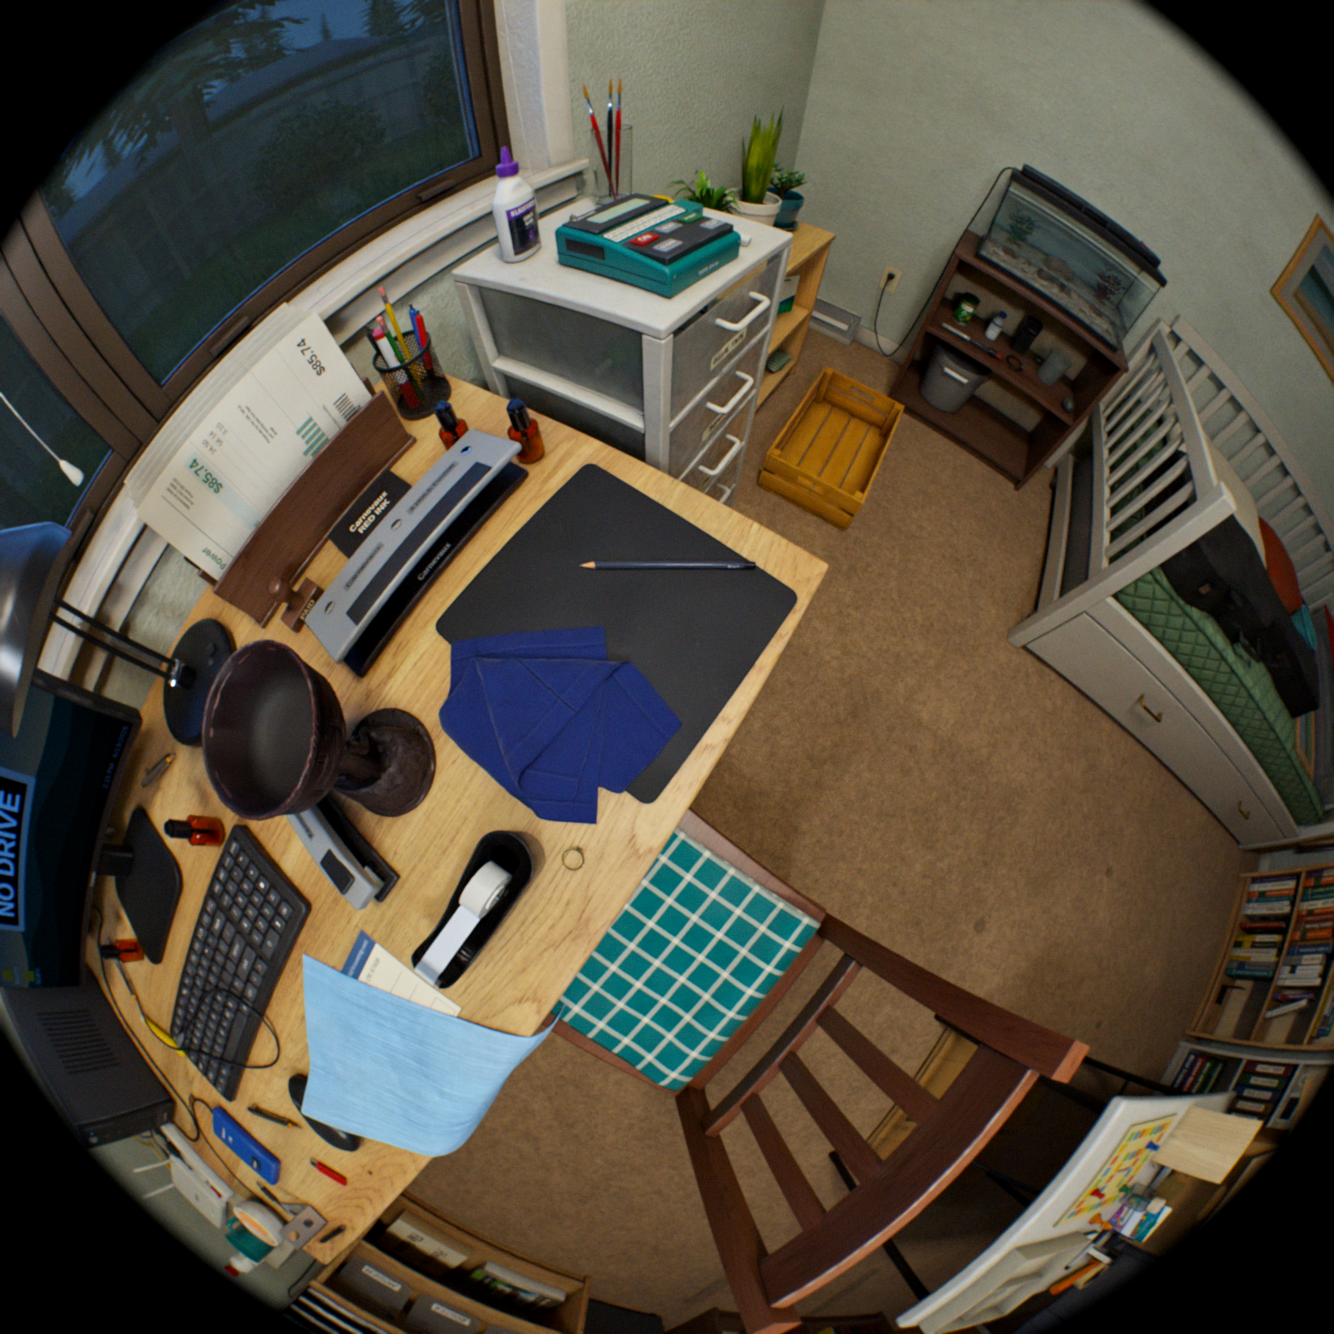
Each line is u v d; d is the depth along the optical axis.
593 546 0.487
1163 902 0.978
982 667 1.258
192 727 0.376
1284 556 0.751
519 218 0.447
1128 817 1.098
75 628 0.216
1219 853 1.017
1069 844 1.077
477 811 0.397
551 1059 0.867
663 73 0.511
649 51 0.439
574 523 0.495
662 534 0.494
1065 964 0.942
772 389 1.487
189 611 0.452
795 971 0.604
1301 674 0.573
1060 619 1.064
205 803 0.365
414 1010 0.321
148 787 0.355
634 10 0.325
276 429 0.362
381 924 0.351
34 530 0.079
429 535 0.408
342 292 0.413
